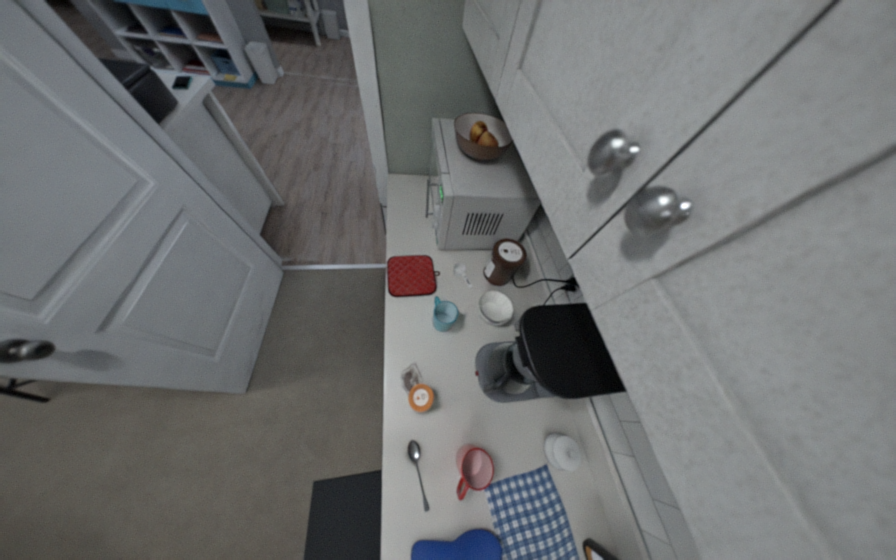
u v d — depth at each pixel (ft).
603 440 1.902
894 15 0.284
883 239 0.309
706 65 0.461
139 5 7.689
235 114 8.687
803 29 0.351
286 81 10.412
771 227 0.404
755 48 0.397
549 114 0.996
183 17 8.008
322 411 4.446
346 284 5.846
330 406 4.504
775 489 0.397
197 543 3.421
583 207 0.801
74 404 3.997
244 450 4.008
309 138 8.591
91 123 2.336
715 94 0.450
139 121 2.835
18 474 3.512
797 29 0.354
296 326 5.165
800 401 0.381
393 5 2.161
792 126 0.363
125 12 8.234
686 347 0.518
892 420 0.308
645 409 0.617
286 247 6.138
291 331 5.097
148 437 3.920
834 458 0.352
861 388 0.329
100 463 3.690
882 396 0.314
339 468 4.065
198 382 3.444
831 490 0.356
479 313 2.450
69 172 2.185
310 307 5.423
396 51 2.441
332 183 7.580
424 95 2.817
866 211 0.319
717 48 0.444
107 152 2.471
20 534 3.240
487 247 3.022
